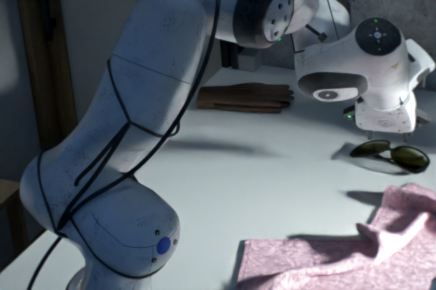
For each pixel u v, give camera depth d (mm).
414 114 2203
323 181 2367
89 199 1608
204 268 2155
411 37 2606
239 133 2549
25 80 3281
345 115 2263
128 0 3112
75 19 3216
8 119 3242
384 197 2272
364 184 2348
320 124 2556
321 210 2283
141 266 1593
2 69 3184
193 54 1635
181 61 1622
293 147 2485
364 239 2193
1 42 3162
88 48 3241
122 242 1575
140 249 1577
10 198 2895
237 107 2618
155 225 1581
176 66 1619
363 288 2065
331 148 2470
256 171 2417
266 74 2767
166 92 1621
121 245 1576
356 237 2200
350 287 2070
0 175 3250
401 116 2182
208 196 2352
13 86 3238
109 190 1613
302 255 2159
